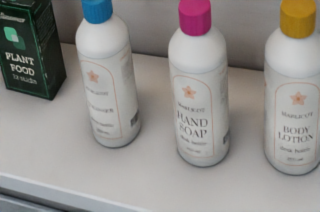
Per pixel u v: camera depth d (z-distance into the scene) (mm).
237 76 674
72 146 641
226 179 573
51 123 672
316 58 499
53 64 693
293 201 541
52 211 985
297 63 499
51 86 693
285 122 531
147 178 591
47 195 616
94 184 597
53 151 640
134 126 623
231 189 563
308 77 500
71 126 663
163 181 585
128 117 611
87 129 655
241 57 680
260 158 584
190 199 563
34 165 630
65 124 667
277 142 550
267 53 521
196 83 533
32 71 688
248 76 671
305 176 559
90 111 618
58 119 675
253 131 611
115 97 592
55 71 699
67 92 706
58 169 620
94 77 581
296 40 500
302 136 533
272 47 516
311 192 545
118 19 579
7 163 639
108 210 586
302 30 493
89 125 659
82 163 620
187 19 518
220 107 554
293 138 536
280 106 526
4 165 638
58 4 752
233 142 605
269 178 564
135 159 612
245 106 638
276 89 521
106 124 610
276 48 511
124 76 586
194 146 575
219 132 568
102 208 588
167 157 606
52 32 682
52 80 694
